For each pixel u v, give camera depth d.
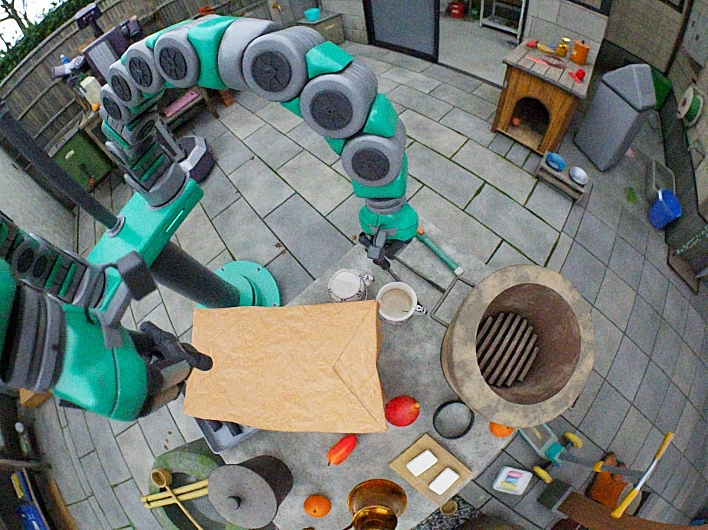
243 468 0.324
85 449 0.824
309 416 0.226
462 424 0.407
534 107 1.760
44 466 0.578
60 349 0.079
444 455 0.363
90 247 1.945
